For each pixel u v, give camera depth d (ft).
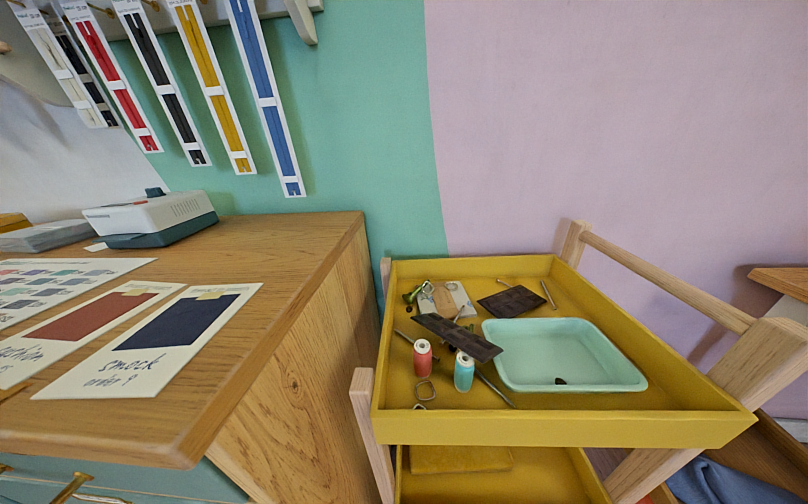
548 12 1.103
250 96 1.394
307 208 1.723
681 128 1.277
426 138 1.418
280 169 1.380
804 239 1.505
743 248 1.570
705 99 1.207
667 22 1.083
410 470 1.463
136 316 0.710
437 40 1.190
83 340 0.622
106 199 1.846
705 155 1.328
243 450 0.543
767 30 1.067
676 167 1.371
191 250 1.162
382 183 1.579
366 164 1.527
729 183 1.387
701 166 1.357
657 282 0.952
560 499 1.357
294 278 0.850
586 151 1.373
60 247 1.338
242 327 0.635
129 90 1.244
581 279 1.348
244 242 1.213
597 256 1.697
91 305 0.766
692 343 2.017
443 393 0.969
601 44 1.141
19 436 0.421
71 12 1.100
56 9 1.164
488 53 1.197
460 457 1.496
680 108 1.234
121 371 0.523
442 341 1.180
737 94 1.186
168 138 1.563
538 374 1.003
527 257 1.623
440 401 0.941
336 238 1.177
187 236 1.363
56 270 1.036
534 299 1.395
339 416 1.137
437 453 1.521
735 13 1.050
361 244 1.584
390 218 1.701
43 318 0.733
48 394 0.483
